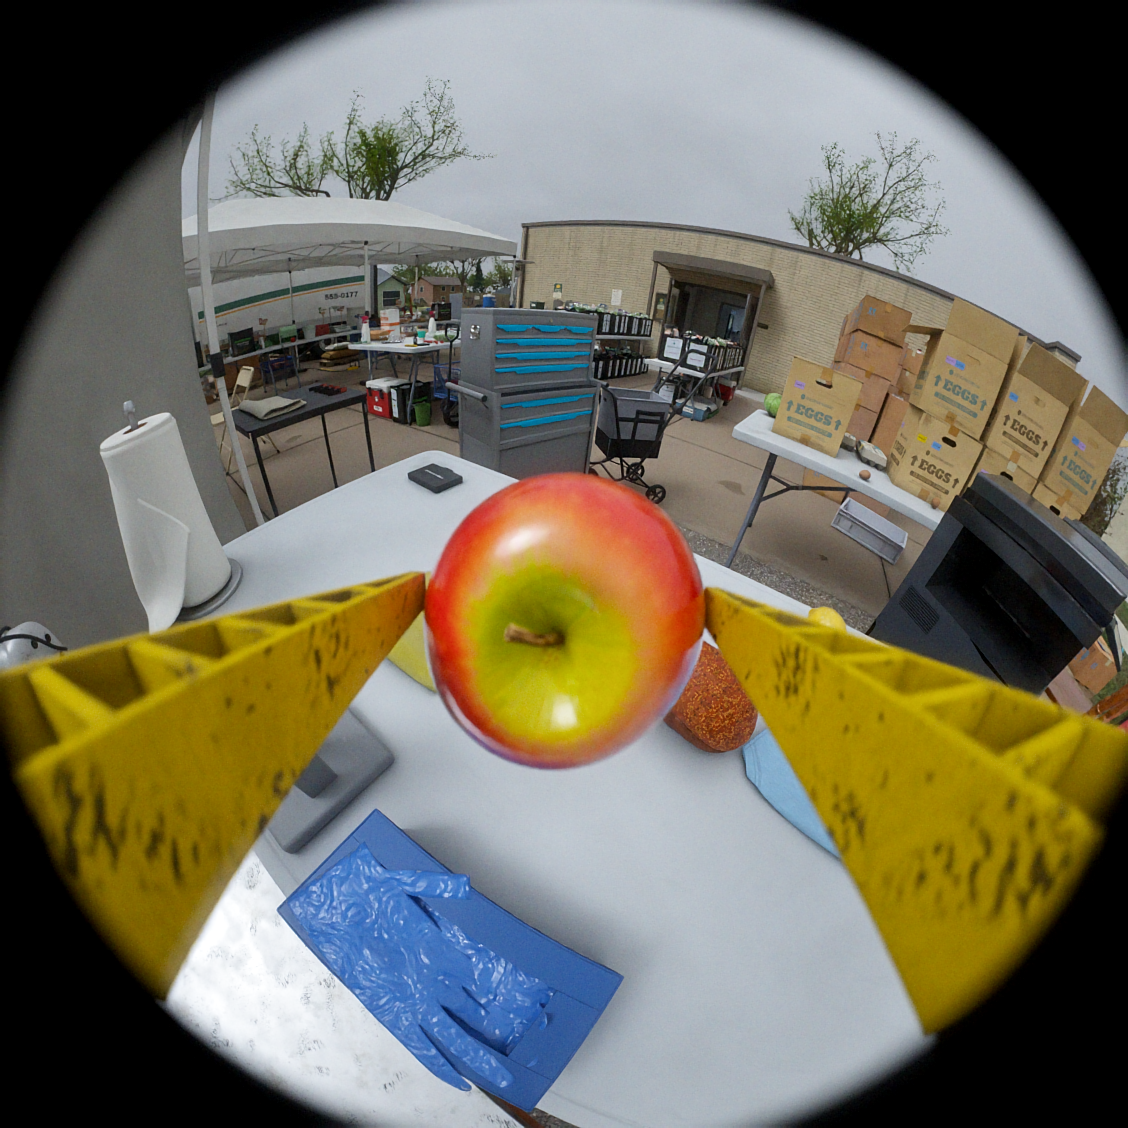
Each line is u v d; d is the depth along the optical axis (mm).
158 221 389
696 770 364
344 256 5119
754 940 219
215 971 153
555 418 1714
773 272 6091
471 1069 99
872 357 2191
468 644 74
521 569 72
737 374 7640
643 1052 144
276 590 490
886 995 141
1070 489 753
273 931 222
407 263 6319
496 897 249
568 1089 116
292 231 2513
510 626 71
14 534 348
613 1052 145
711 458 3277
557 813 319
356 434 2970
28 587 415
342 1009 180
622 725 73
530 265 8896
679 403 4323
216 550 439
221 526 1085
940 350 959
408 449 2745
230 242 2034
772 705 59
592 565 71
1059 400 658
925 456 1196
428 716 383
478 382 1492
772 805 326
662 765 367
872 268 4655
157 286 511
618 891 263
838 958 188
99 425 540
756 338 7142
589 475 86
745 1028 152
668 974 201
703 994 183
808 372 1338
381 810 293
